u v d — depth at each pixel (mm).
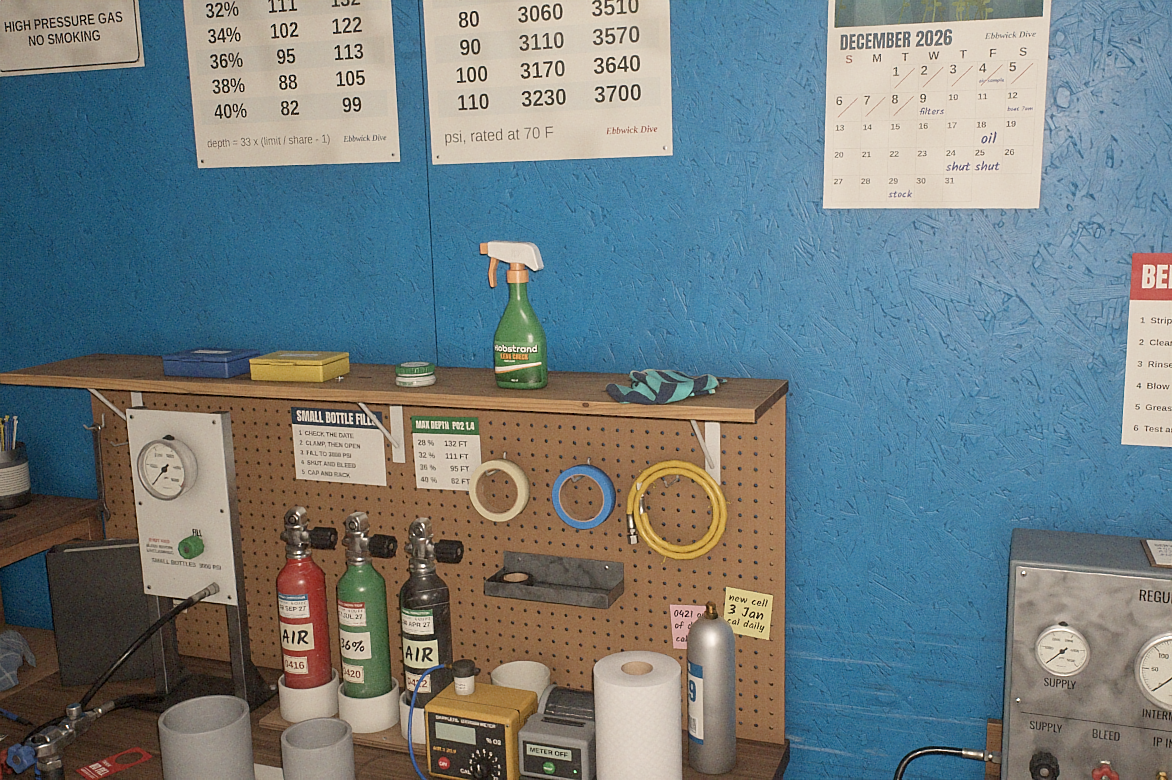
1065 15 1586
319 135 2028
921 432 1757
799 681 1900
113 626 2194
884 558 1813
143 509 2068
